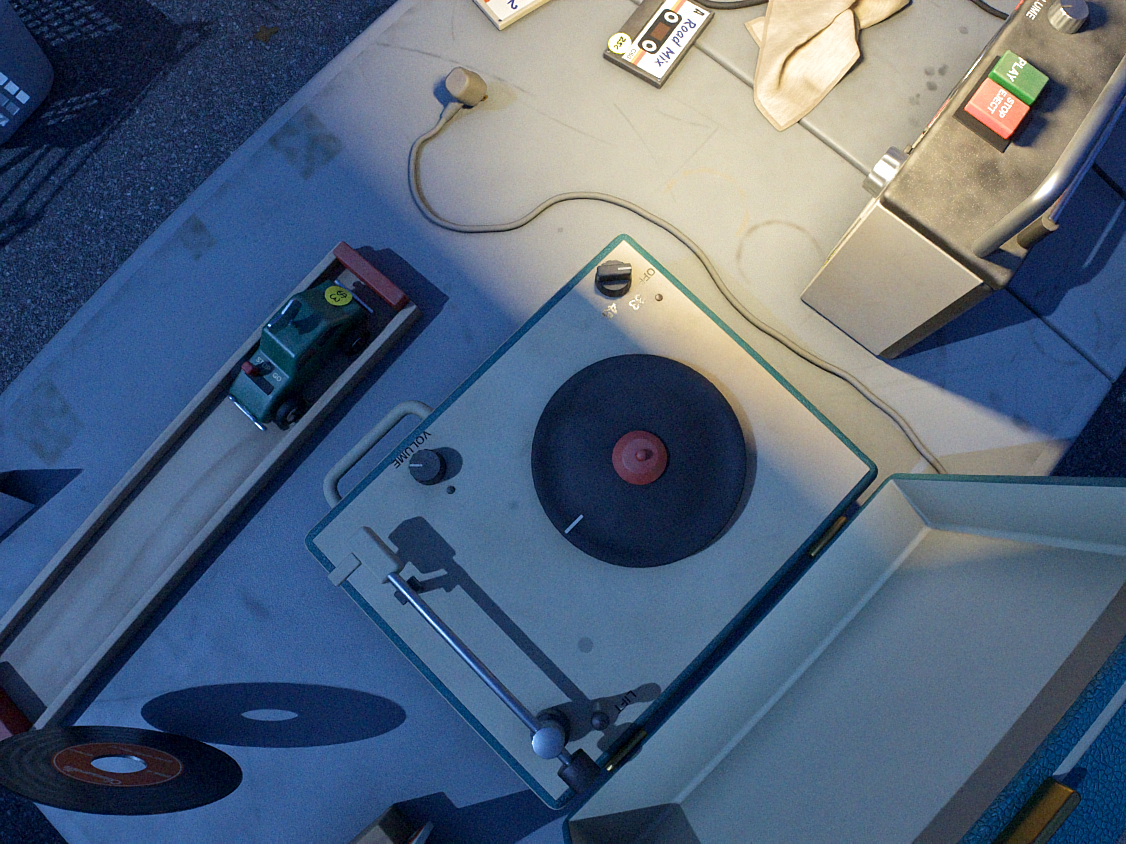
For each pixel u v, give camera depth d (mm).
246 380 573
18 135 1501
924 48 659
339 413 609
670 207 635
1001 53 447
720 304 618
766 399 508
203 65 1515
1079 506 331
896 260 475
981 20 664
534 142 649
